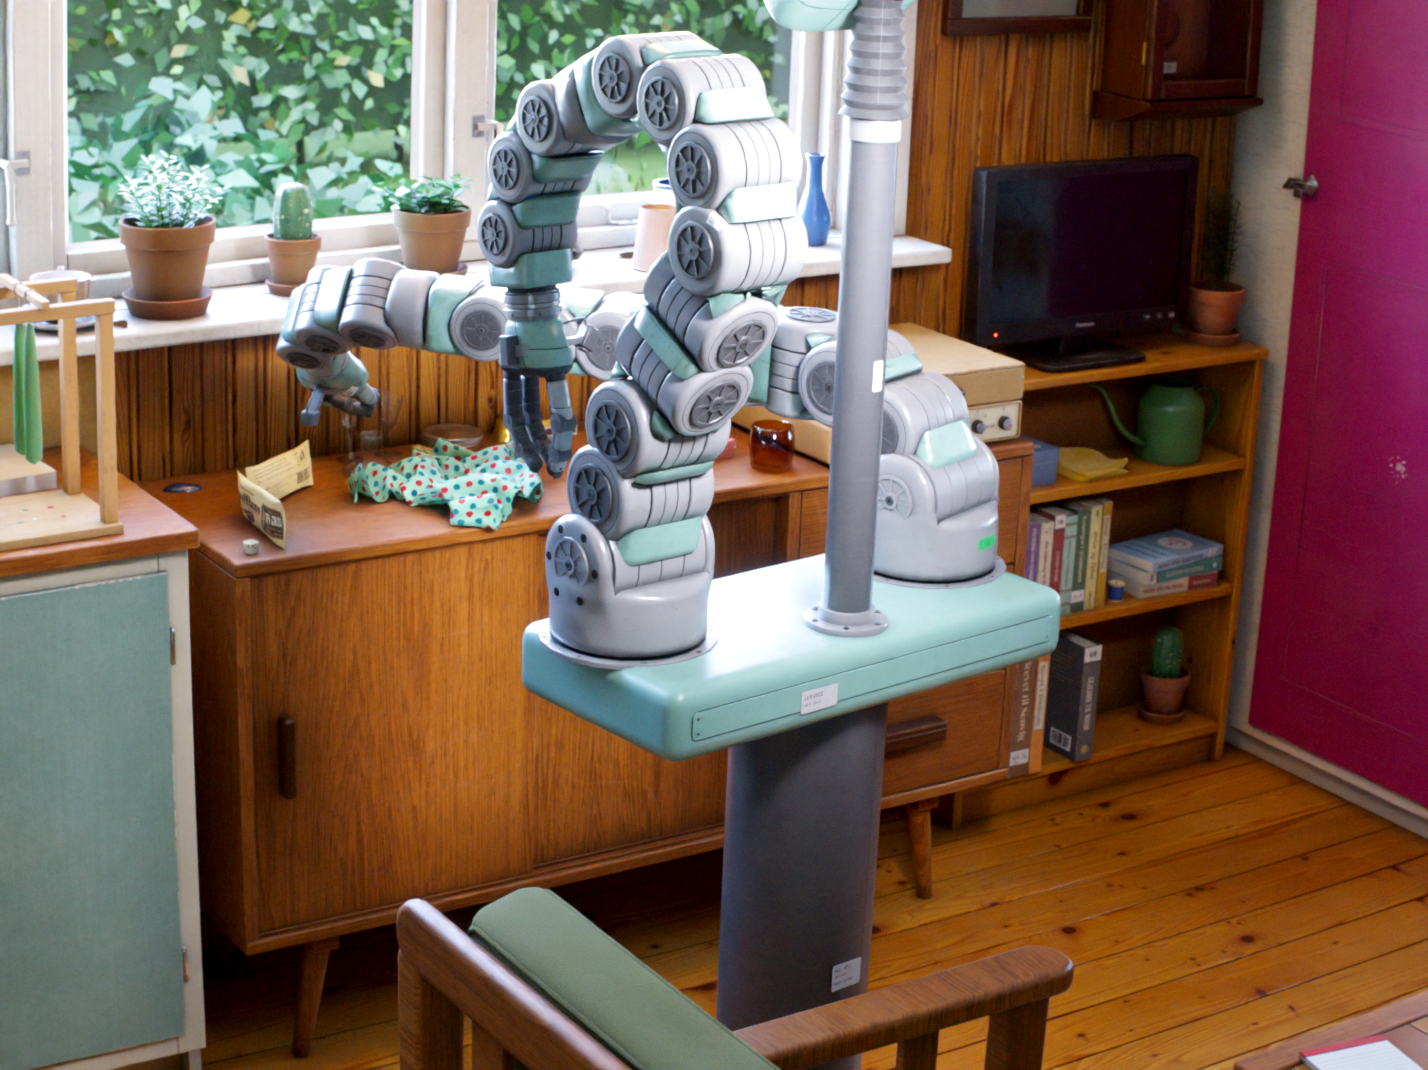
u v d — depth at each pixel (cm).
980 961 266.0
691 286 248.3
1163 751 462.3
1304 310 441.9
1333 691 448.4
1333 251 434.1
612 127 256.8
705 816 379.8
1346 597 442.9
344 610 335.1
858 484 272.9
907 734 388.8
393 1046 359.5
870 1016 254.0
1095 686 444.5
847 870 285.7
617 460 260.5
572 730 362.6
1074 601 440.8
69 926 323.9
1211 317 443.5
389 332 309.6
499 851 359.1
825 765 280.4
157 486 353.0
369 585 336.2
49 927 322.4
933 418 293.6
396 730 344.5
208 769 341.4
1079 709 444.1
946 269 424.9
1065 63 426.0
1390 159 419.9
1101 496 454.5
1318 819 445.0
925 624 281.1
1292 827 441.5
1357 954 395.7
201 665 338.1
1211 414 454.3
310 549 329.9
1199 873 423.0
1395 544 431.5
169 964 333.5
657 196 389.7
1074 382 423.0
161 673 321.5
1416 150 414.8
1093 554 440.2
